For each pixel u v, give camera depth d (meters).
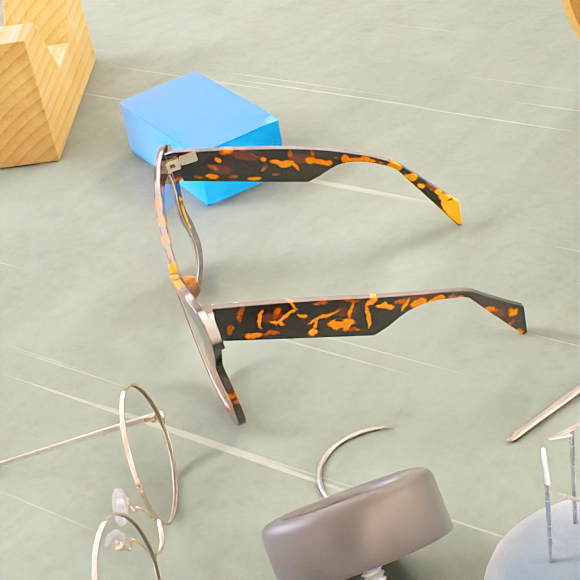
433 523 0.403
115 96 0.801
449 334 0.546
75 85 0.794
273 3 0.885
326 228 0.632
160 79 0.811
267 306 0.484
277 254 0.620
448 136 0.689
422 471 0.413
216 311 0.481
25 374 0.573
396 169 0.603
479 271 0.581
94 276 0.631
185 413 0.531
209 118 0.683
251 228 0.644
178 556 0.464
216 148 0.593
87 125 0.774
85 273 0.635
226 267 0.618
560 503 0.405
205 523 0.476
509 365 0.522
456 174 0.655
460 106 0.715
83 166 0.730
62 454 0.522
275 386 0.536
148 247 0.645
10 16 0.797
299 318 0.490
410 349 0.542
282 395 0.531
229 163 0.597
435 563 0.441
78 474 0.511
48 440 0.531
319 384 0.533
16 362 0.581
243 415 0.506
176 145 0.670
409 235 0.615
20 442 0.533
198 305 0.480
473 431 0.493
